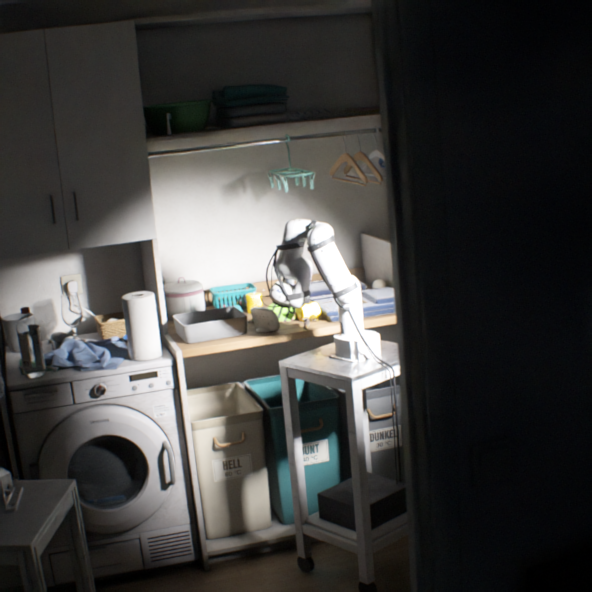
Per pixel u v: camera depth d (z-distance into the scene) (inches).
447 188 66.73
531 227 69.15
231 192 162.55
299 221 132.55
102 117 138.99
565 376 72.38
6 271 154.51
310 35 161.14
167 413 141.87
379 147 168.32
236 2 156.61
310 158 165.25
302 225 132.19
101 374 137.55
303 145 164.47
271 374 170.66
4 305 155.44
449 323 68.72
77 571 102.62
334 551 149.90
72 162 139.02
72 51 135.93
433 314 68.27
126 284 160.51
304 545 142.51
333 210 168.15
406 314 70.17
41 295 156.86
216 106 159.07
